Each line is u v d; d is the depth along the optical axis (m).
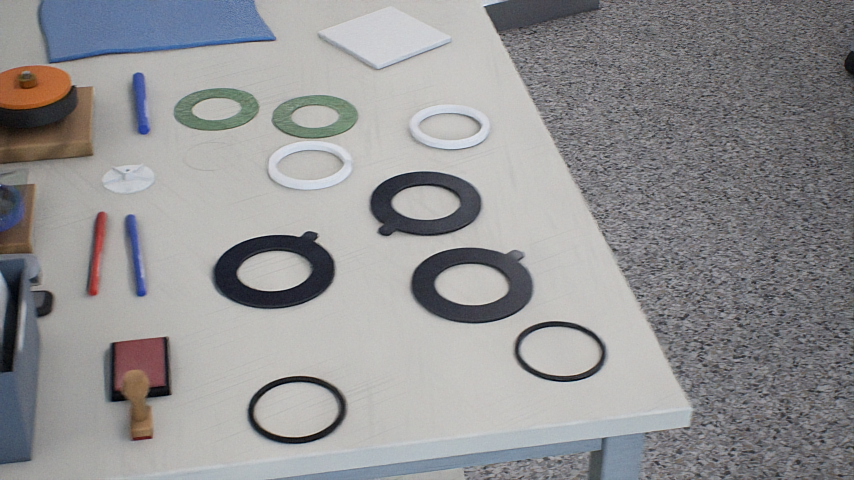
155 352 1.282
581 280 1.403
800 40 3.582
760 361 2.482
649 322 2.576
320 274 1.401
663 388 1.263
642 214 2.884
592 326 1.339
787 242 2.801
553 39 3.576
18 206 1.446
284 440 1.196
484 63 1.807
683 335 2.544
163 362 1.270
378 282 1.397
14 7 1.941
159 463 1.176
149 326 1.334
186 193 1.536
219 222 1.487
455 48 1.843
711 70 3.436
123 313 1.351
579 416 1.230
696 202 2.925
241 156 1.604
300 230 1.475
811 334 2.549
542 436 1.226
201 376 1.272
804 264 2.737
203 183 1.553
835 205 2.919
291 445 1.196
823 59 3.491
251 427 1.215
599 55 3.501
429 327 1.336
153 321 1.341
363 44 1.832
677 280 2.688
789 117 3.238
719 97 3.318
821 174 3.024
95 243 1.438
